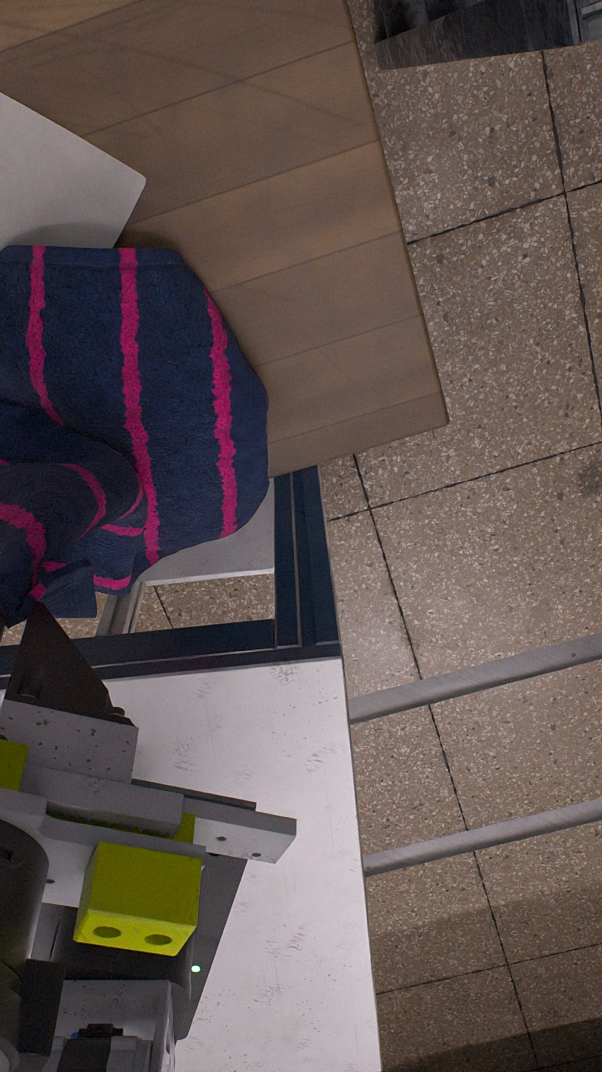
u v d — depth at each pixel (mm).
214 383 447
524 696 1691
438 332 1376
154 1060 477
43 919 589
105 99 415
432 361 474
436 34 767
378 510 1509
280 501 714
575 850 1873
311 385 478
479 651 1642
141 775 549
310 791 558
